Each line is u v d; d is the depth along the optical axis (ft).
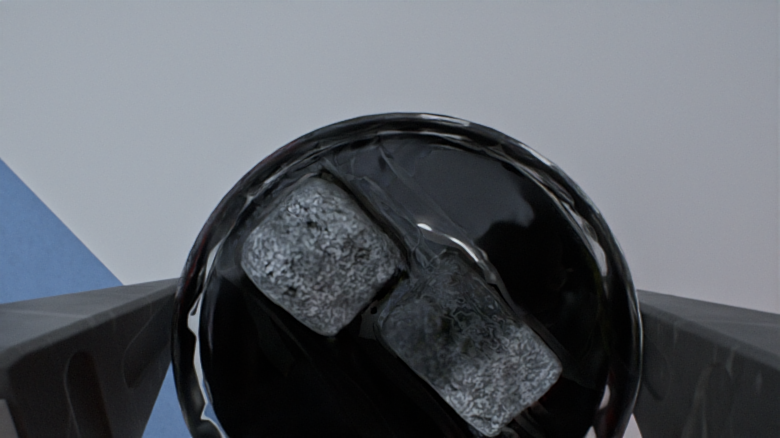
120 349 0.271
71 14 0.768
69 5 0.766
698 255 0.761
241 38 0.759
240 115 0.772
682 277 0.766
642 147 0.747
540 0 0.731
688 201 0.753
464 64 0.747
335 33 0.751
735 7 0.719
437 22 0.742
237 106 0.771
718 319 0.260
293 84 0.763
